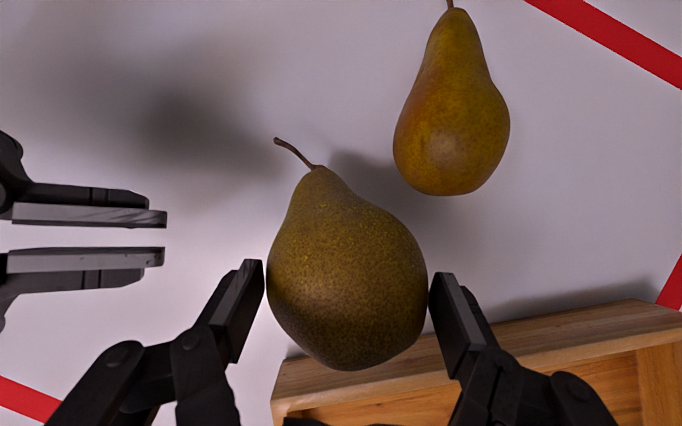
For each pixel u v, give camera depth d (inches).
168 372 3.10
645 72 8.88
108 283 3.63
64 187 3.46
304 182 5.70
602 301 9.25
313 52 8.39
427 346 8.17
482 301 9.07
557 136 8.87
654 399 8.65
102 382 2.79
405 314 4.19
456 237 8.91
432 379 6.99
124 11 8.09
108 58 8.15
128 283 3.74
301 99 8.46
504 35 8.62
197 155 8.41
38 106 8.14
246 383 8.88
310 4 8.31
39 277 3.30
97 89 8.18
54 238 8.37
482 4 8.54
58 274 3.39
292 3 8.29
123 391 2.79
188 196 8.47
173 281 8.59
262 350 8.84
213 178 8.47
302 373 7.76
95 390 2.72
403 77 8.55
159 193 8.43
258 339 8.81
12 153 3.50
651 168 9.07
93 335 8.58
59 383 8.61
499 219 8.94
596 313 8.53
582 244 9.11
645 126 8.98
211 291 8.66
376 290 3.97
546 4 8.61
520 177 8.89
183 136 8.36
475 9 8.53
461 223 8.89
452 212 8.86
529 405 3.04
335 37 8.40
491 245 8.98
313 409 8.60
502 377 3.07
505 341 7.82
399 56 8.51
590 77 8.81
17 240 8.32
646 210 9.14
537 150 8.87
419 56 8.54
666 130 9.02
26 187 3.28
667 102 8.97
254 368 8.86
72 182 8.30
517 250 9.02
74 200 3.50
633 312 8.27
